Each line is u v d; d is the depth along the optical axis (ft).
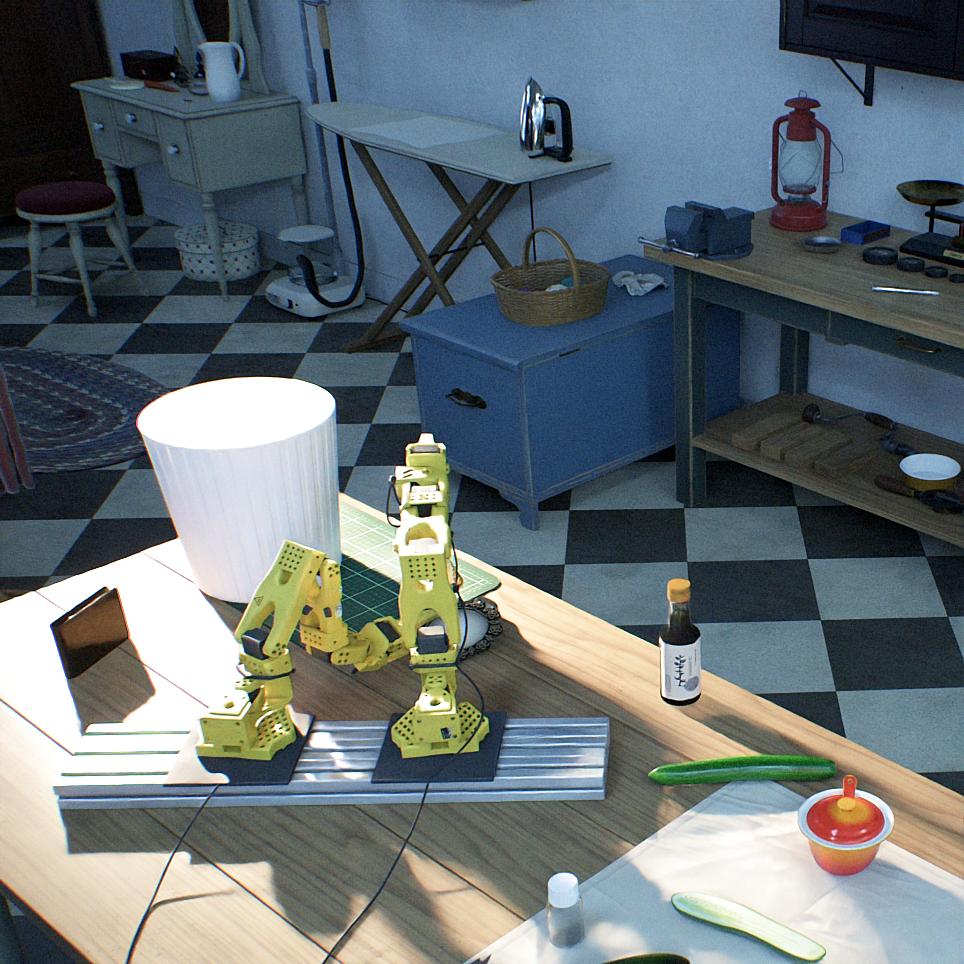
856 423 12.946
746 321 13.851
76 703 5.979
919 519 11.322
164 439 6.669
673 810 5.496
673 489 13.181
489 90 14.832
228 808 5.420
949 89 11.418
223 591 6.670
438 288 14.381
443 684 5.552
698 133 13.269
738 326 13.532
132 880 5.059
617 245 14.560
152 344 15.937
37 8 18.304
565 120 13.050
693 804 5.531
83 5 18.712
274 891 5.034
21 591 10.221
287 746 5.535
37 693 6.033
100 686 6.092
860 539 12.444
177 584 6.854
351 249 17.566
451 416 12.501
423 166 16.025
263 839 5.272
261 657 5.482
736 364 13.722
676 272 11.782
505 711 5.786
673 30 12.961
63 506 12.494
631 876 5.159
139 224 19.900
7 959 6.887
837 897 5.098
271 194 18.193
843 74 11.996
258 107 16.500
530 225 15.283
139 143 17.307
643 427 13.009
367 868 5.154
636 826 5.406
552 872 5.167
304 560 5.496
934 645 10.970
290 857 5.191
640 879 5.146
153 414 6.580
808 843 5.176
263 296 17.454
